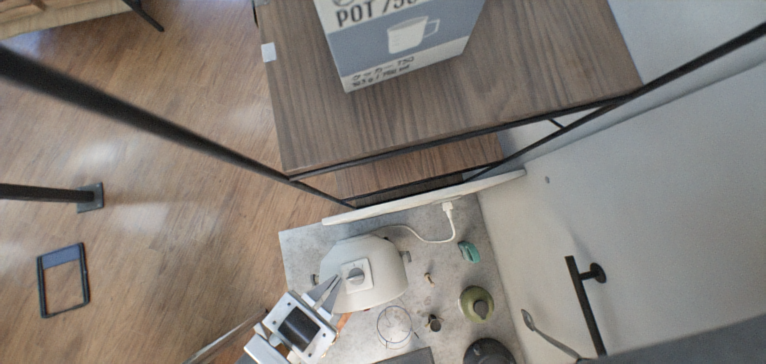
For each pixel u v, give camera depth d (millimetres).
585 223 427
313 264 868
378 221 886
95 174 1805
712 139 247
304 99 267
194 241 1721
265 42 278
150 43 1957
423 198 557
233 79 1898
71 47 1963
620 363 110
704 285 281
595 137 371
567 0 280
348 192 572
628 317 387
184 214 1750
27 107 1892
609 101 281
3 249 1736
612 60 268
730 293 261
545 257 565
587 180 403
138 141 1837
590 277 419
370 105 265
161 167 1804
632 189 334
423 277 855
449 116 262
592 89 264
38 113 1884
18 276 1707
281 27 281
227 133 1834
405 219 885
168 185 1783
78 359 1622
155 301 1666
